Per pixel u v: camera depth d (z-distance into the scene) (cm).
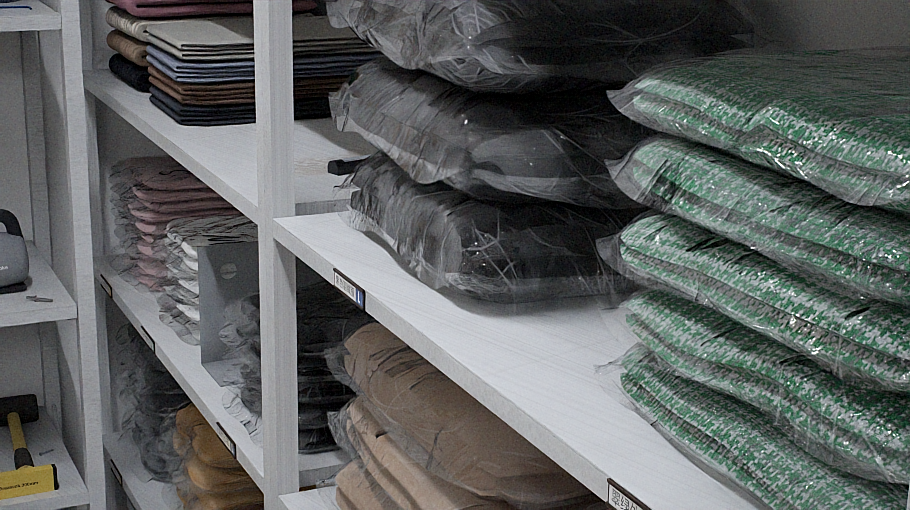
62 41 249.5
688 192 114.9
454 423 159.0
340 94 175.8
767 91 110.0
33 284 273.1
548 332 146.6
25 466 277.1
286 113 183.5
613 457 118.1
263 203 189.1
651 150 120.5
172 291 261.1
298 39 243.6
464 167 147.9
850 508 100.4
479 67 142.2
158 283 262.2
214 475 254.0
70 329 310.0
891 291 94.6
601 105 150.6
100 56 297.6
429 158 154.3
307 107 246.3
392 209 171.3
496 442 153.0
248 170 211.1
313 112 246.6
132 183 281.5
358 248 174.0
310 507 193.8
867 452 99.5
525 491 151.1
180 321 248.8
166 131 236.1
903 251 94.7
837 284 96.5
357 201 179.9
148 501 282.5
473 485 152.9
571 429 123.4
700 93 114.0
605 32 145.4
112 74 286.5
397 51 154.0
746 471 110.4
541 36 142.3
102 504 274.4
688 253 115.6
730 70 113.5
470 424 155.5
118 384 317.7
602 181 148.7
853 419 100.2
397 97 162.4
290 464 196.7
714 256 113.0
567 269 150.4
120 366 316.8
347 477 187.4
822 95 103.9
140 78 266.7
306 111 246.2
